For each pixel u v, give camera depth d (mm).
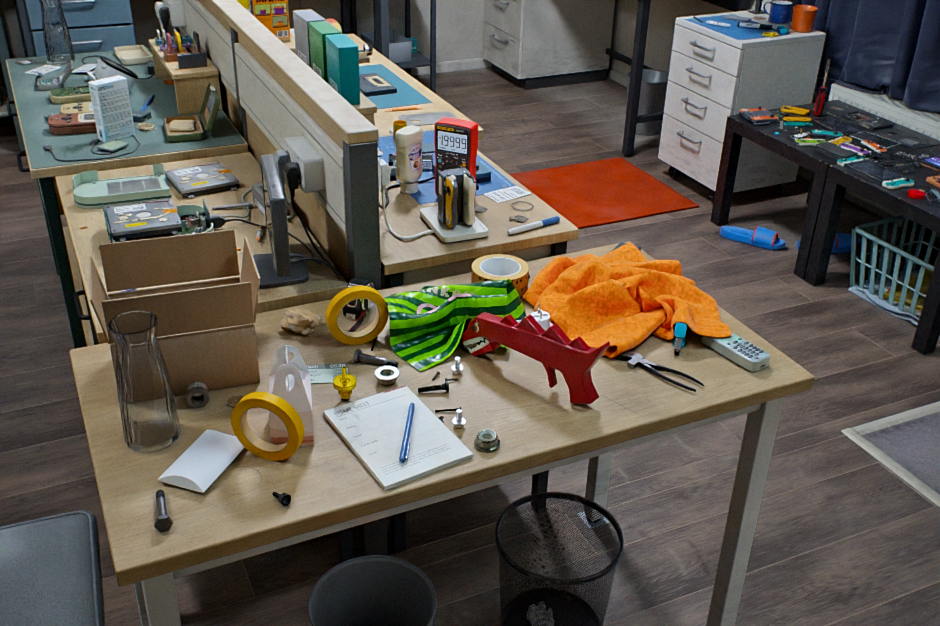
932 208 3069
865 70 3925
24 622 1547
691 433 2775
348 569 1940
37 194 4104
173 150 2494
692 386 1658
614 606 2208
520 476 1555
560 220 2135
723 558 1934
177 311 1514
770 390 1660
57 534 1708
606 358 1728
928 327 3129
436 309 1739
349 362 1696
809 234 3528
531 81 5525
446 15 5653
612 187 4315
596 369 1696
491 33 5663
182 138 2540
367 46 3321
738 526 1867
